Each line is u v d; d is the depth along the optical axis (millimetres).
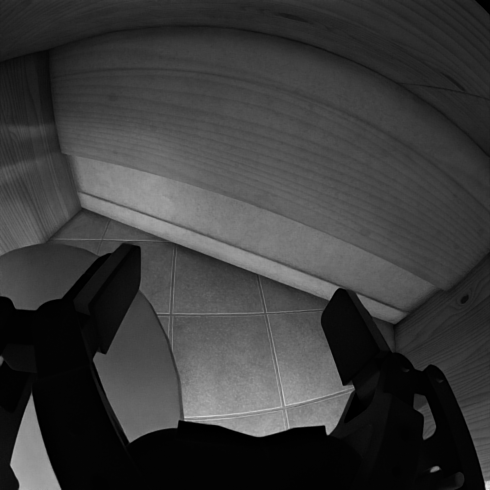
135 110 451
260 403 526
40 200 602
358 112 331
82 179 748
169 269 752
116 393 123
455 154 289
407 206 422
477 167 275
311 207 520
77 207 821
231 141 462
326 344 678
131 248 75
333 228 540
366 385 60
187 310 668
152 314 170
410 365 52
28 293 146
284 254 724
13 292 141
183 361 564
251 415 500
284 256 730
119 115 469
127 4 123
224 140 464
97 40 307
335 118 357
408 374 50
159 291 689
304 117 377
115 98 432
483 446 166
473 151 260
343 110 340
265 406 522
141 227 828
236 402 518
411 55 106
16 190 478
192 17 211
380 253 540
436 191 365
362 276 681
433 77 122
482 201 313
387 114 309
